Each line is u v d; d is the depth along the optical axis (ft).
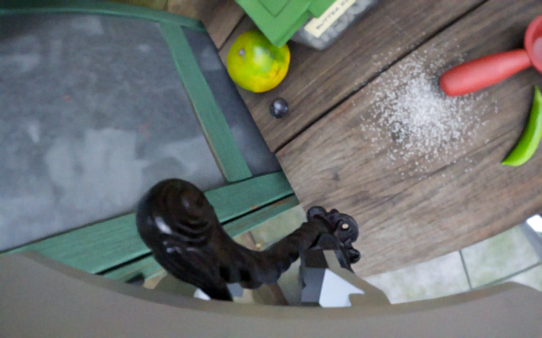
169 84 1.037
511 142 0.439
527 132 0.383
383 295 0.210
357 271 0.871
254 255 0.233
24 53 0.509
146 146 0.824
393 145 0.690
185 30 1.330
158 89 0.976
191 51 1.229
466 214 0.572
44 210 0.478
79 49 0.727
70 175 0.576
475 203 0.547
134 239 0.631
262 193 1.108
